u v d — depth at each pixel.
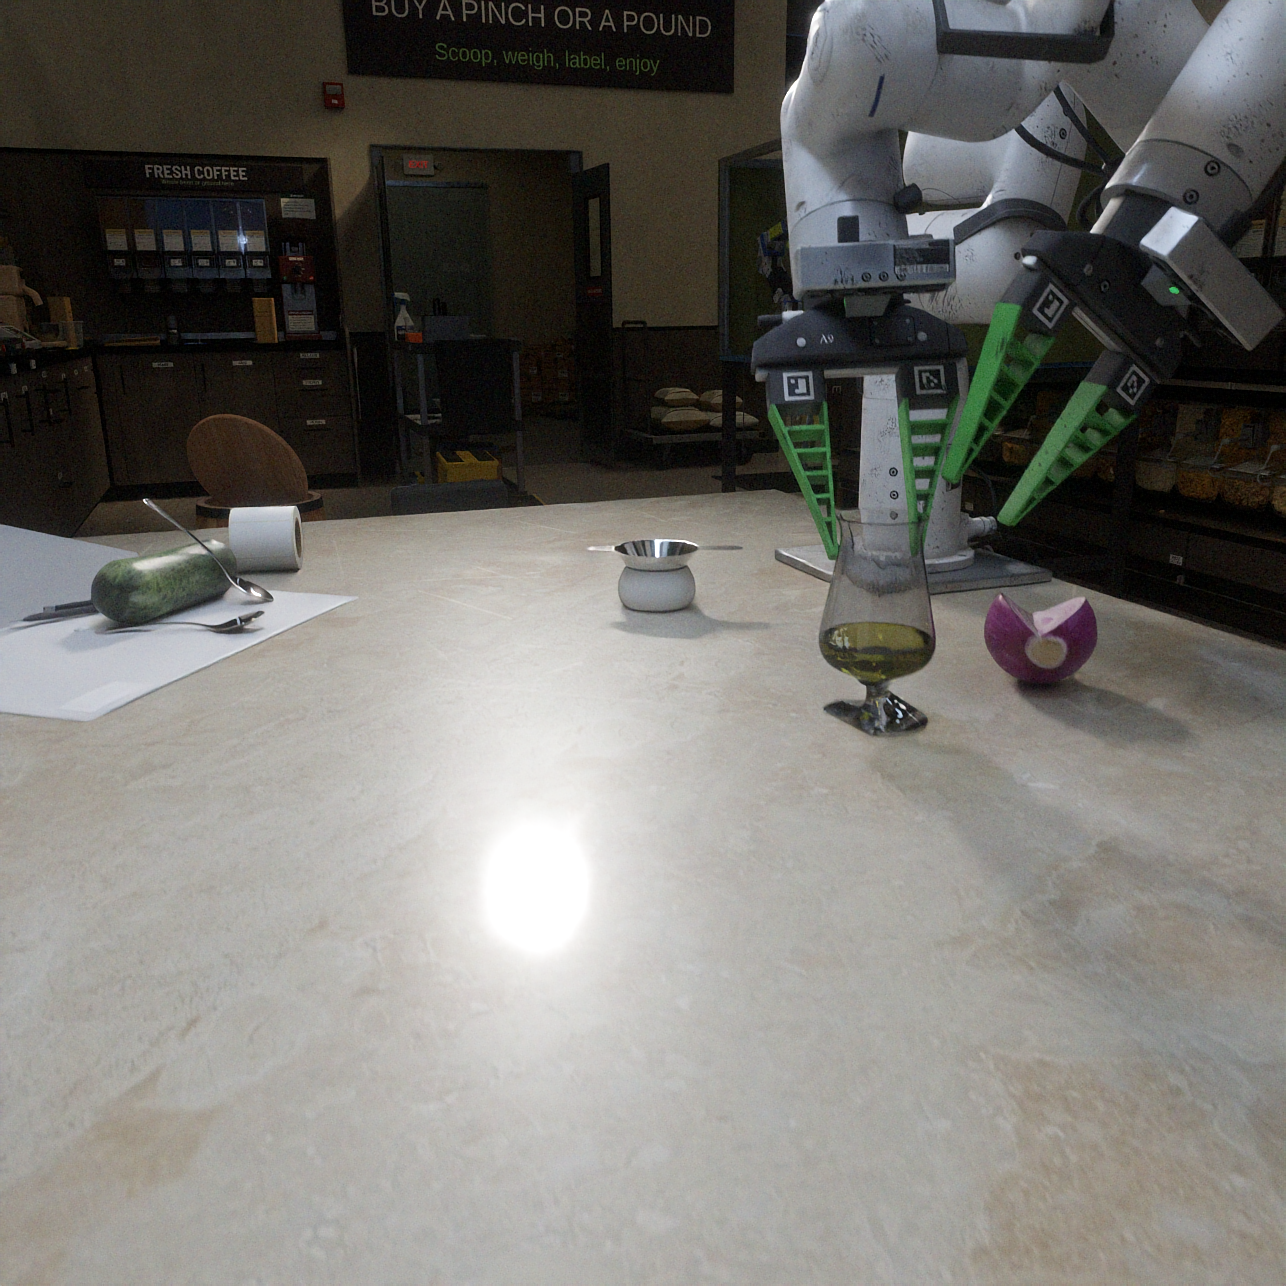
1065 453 0.678
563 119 7.541
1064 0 0.622
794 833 0.549
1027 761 0.632
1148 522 4.042
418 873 0.515
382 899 0.493
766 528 1.314
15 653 0.851
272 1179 0.335
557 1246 0.309
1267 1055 0.384
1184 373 4.137
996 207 0.907
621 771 0.626
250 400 6.833
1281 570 3.527
